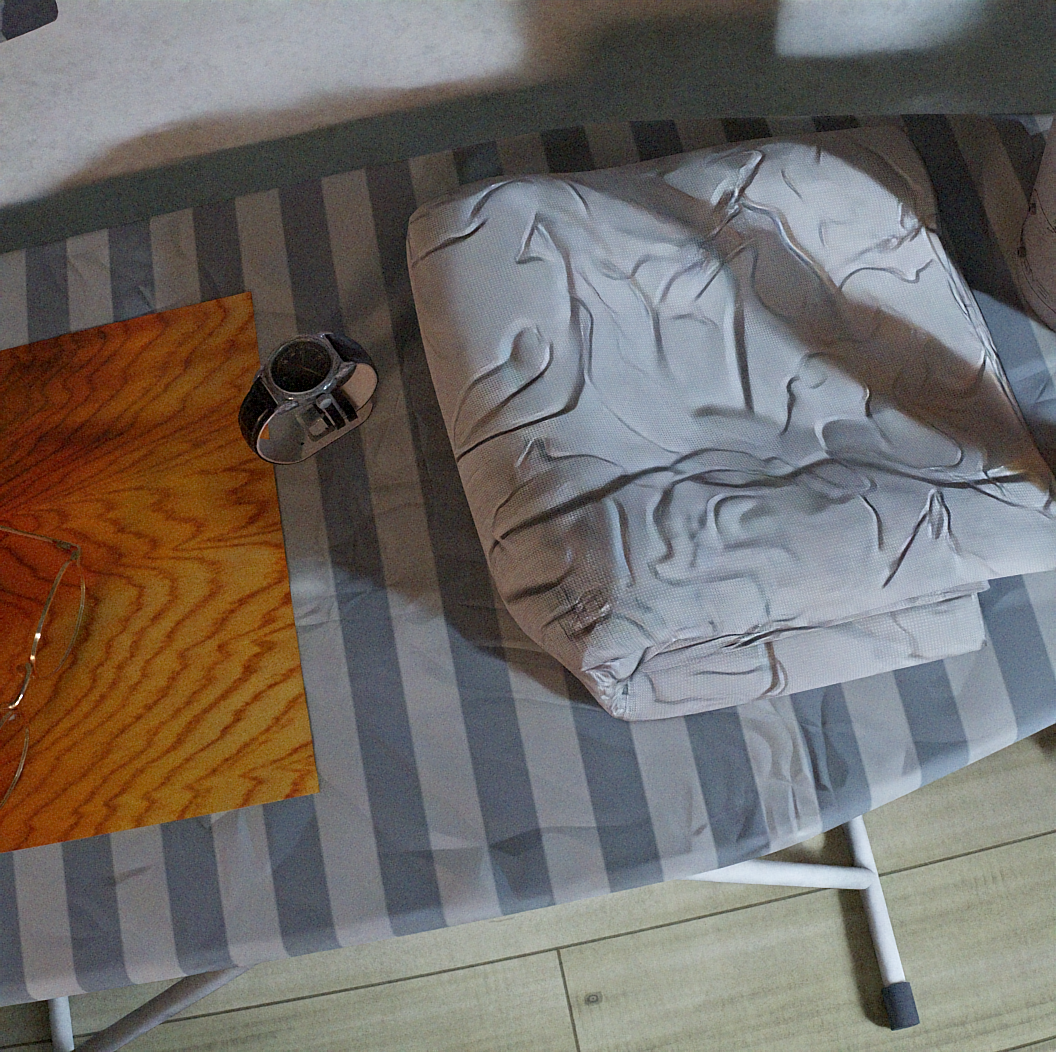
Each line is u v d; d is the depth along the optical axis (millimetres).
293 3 768
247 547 723
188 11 757
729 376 703
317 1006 1498
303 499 731
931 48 889
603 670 642
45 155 826
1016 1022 1437
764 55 871
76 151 829
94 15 745
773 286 722
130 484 741
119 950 649
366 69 821
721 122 804
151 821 671
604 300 699
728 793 658
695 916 1508
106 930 653
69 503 740
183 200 884
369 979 1506
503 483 658
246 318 775
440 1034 1479
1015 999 1447
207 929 650
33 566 727
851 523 648
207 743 684
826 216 726
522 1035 1473
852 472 670
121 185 861
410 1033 1481
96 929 653
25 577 725
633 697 668
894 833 1526
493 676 688
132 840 669
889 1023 1435
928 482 667
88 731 691
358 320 770
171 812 672
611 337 693
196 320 777
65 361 774
